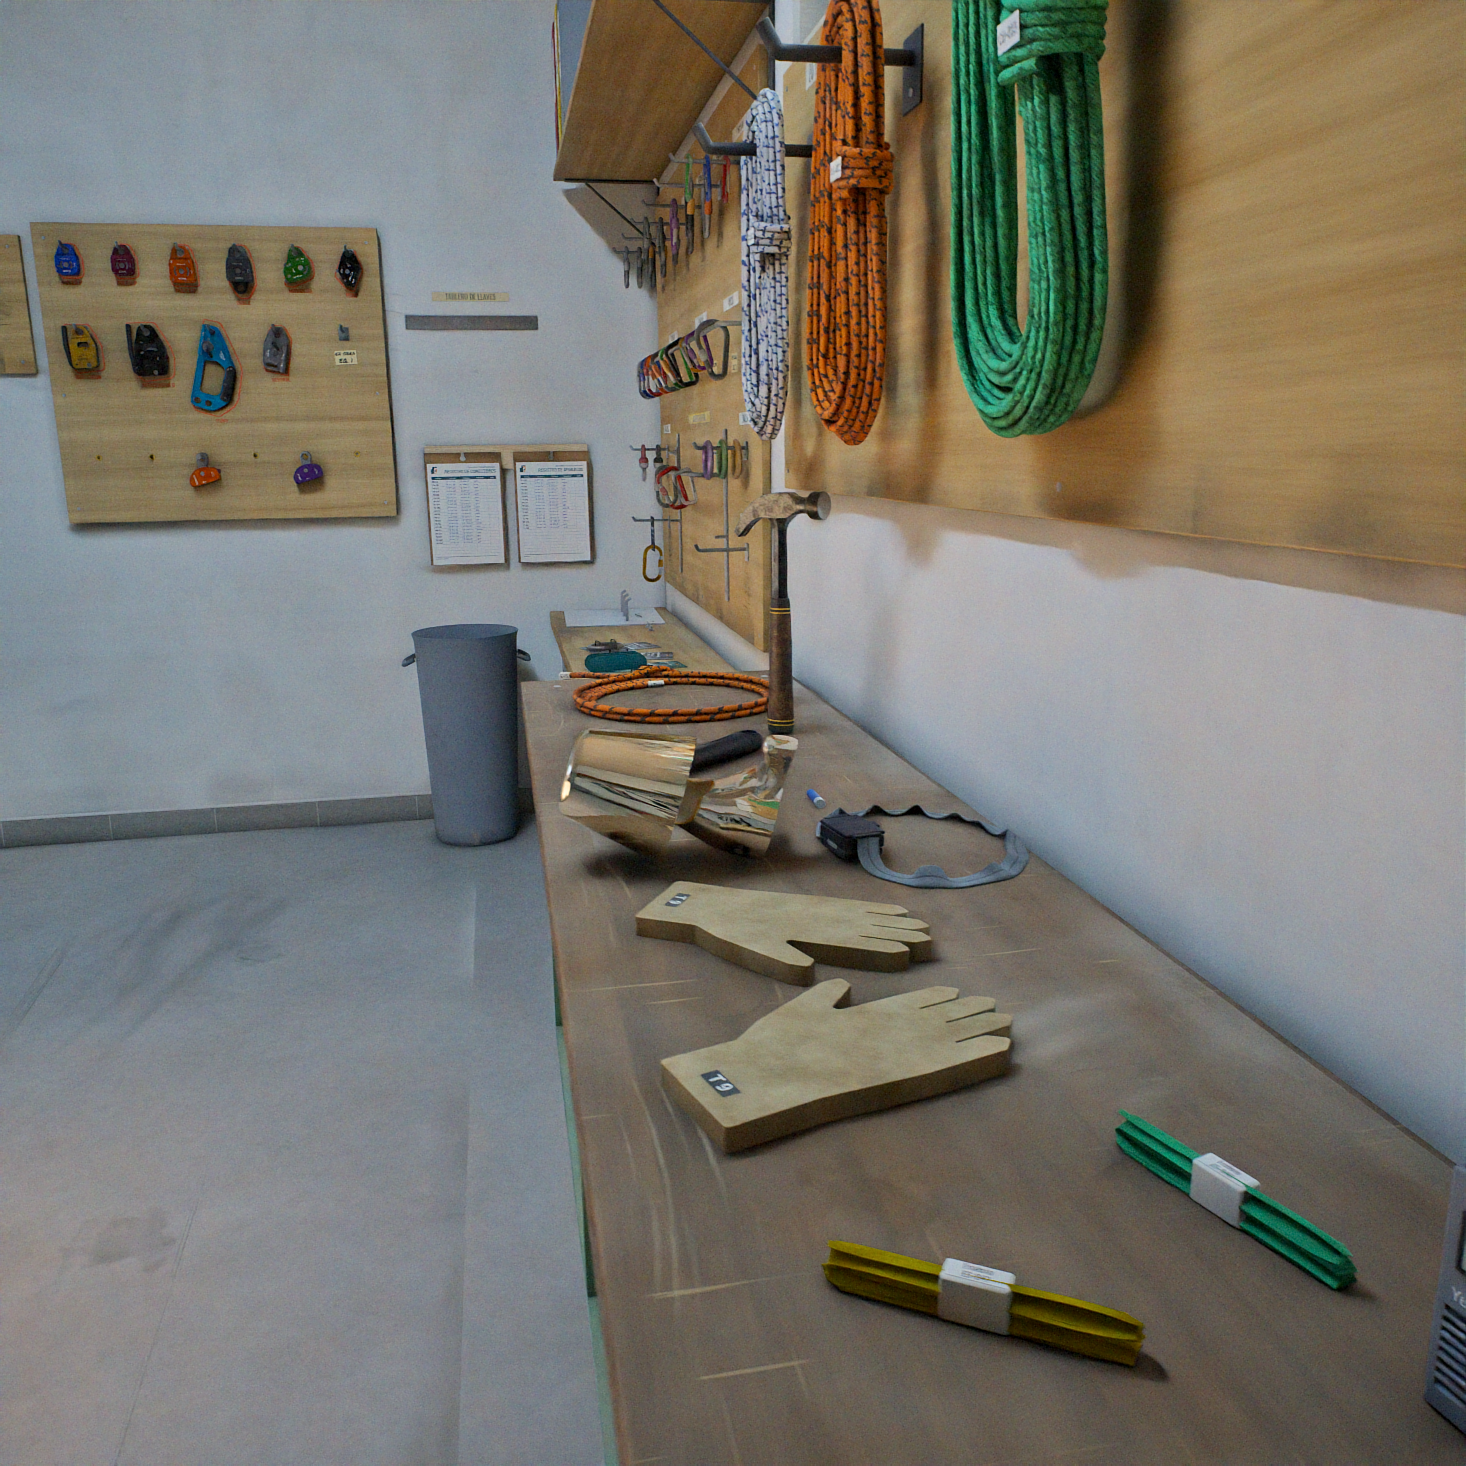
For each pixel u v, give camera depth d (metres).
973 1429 0.493
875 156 1.294
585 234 3.582
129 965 2.784
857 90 1.332
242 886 3.284
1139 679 1.016
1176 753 0.966
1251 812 0.873
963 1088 0.755
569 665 2.758
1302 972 0.826
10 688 3.556
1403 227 0.673
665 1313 0.562
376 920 3.031
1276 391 0.789
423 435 3.619
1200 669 0.926
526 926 2.978
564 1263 1.740
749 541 2.446
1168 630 0.967
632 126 2.907
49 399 3.413
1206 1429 0.491
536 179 3.525
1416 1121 0.728
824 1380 0.520
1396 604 0.720
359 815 3.819
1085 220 0.909
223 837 3.710
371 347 3.503
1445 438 0.652
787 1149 0.692
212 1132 2.090
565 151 3.139
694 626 3.318
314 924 3.011
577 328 3.634
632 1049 0.810
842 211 1.367
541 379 3.647
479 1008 2.542
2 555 3.476
